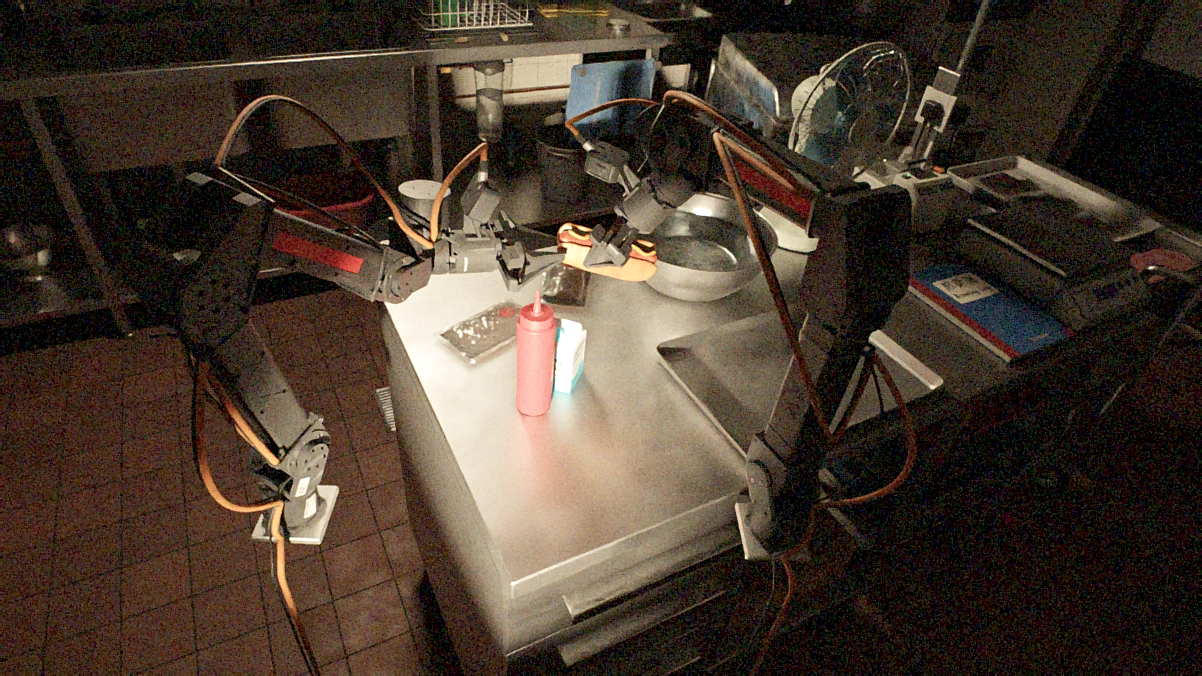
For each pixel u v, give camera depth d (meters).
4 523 1.755
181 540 1.762
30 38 2.048
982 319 1.263
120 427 2.036
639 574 0.934
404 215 0.810
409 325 1.141
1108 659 1.707
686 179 0.817
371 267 0.749
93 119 1.940
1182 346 2.824
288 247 0.638
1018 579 1.873
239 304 0.592
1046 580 1.877
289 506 0.780
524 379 0.960
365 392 2.235
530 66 3.104
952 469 1.559
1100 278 1.317
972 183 1.832
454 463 0.931
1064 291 1.274
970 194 1.780
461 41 2.319
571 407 1.021
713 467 0.952
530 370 0.945
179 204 0.581
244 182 0.649
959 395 1.114
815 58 2.253
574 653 0.979
